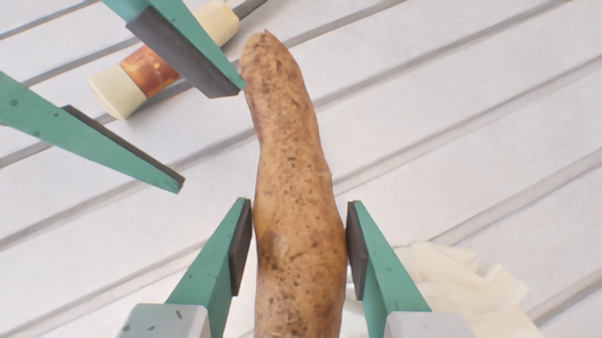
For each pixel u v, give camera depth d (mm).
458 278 171
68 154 217
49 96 233
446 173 203
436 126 215
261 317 104
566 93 220
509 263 184
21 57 247
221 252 91
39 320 186
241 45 243
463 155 207
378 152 210
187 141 217
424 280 177
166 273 200
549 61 229
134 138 219
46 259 193
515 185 199
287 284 102
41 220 203
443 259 173
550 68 227
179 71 99
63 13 267
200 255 90
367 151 210
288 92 126
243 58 135
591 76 224
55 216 206
